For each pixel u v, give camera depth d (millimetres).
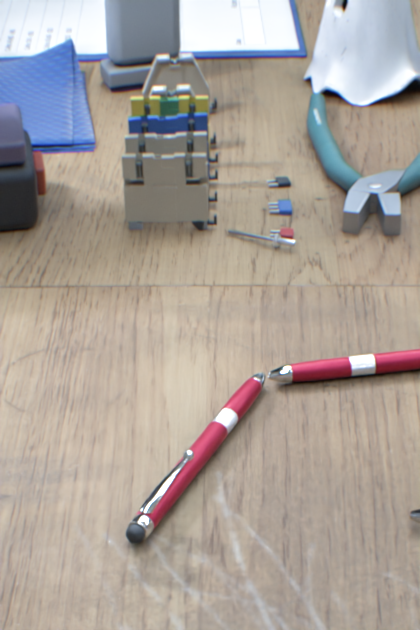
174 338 796
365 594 630
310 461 706
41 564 647
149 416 737
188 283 844
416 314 814
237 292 835
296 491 687
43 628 614
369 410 740
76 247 881
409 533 662
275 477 696
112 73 1065
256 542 658
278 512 675
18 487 692
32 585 636
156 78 1022
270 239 876
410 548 654
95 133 1016
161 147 896
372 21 1031
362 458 707
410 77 1044
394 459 707
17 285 845
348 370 756
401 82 1046
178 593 631
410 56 1055
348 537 660
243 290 837
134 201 887
